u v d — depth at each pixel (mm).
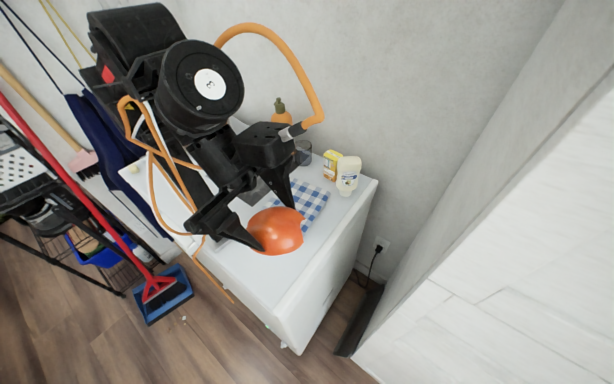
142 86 203
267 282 555
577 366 246
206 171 250
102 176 950
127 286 1328
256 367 1095
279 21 703
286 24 695
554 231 176
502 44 439
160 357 1137
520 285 236
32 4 667
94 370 1110
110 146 891
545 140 162
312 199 718
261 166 204
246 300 917
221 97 181
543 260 196
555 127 155
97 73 339
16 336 1226
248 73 937
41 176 986
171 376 1083
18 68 695
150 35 199
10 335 1230
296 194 738
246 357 1124
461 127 571
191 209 487
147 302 1233
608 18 160
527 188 170
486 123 534
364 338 796
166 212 724
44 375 1103
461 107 545
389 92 629
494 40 442
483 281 253
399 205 868
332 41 640
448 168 658
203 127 199
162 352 1151
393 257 1106
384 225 998
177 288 1305
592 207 153
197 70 170
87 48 794
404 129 668
